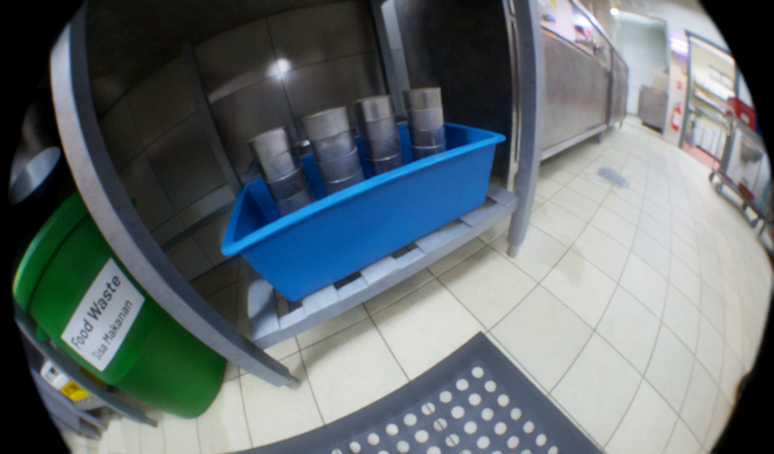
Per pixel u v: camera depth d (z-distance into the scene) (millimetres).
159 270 152
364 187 261
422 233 391
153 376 204
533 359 346
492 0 313
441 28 512
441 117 352
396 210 328
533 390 296
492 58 446
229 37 404
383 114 320
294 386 373
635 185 697
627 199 632
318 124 269
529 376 322
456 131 435
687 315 189
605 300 375
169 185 537
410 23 598
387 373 398
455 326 454
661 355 188
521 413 271
